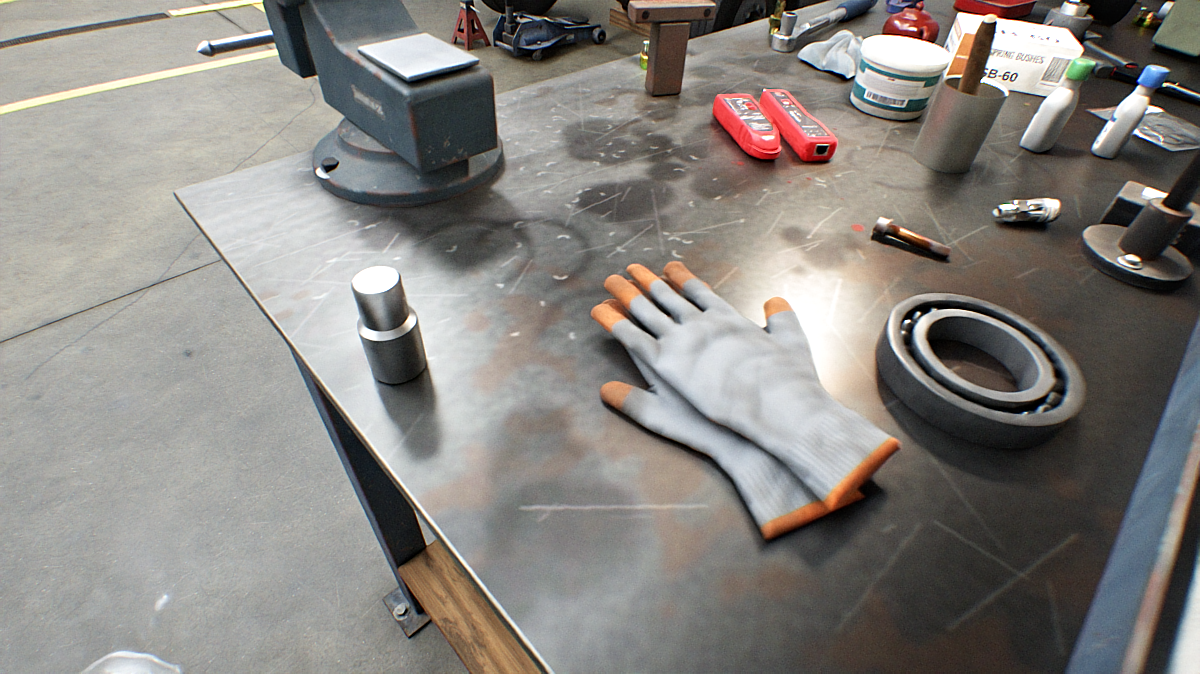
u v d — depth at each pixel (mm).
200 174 2294
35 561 1166
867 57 743
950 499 348
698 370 383
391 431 363
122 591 1135
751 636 286
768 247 532
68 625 1084
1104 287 516
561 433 369
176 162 2354
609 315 419
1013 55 844
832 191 615
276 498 1298
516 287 472
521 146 652
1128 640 247
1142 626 249
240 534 1233
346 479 1343
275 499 1296
